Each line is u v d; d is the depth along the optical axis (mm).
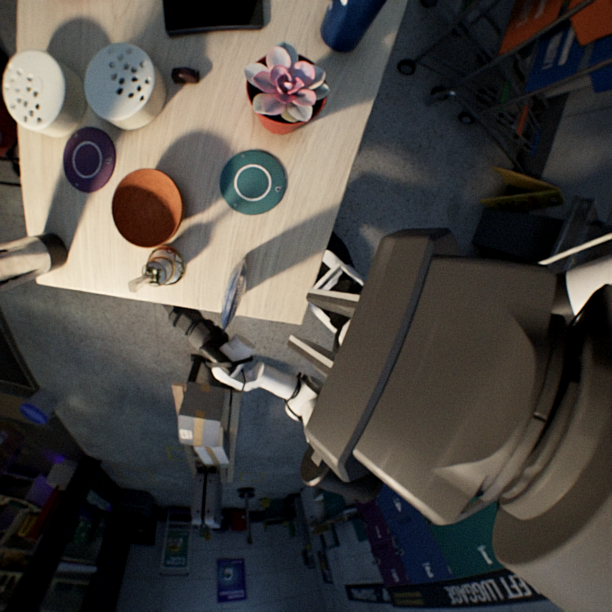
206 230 313
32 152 151
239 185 286
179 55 158
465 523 807
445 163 1140
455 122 980
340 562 2494
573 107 646
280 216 331
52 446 1676
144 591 1803
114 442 1838
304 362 1767
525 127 1013
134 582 1853
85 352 1232
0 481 1492
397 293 69
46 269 213
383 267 76
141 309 1215
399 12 160
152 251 300
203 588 2222
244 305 398
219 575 2522
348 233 1297
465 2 318
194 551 2783
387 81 808
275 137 262
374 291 76
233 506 3612
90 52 115
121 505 2261
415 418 54
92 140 180
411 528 1132
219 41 160
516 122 840
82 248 258
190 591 2098
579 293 142
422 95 868
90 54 116
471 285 51
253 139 256
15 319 904
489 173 1217
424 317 61
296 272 389
